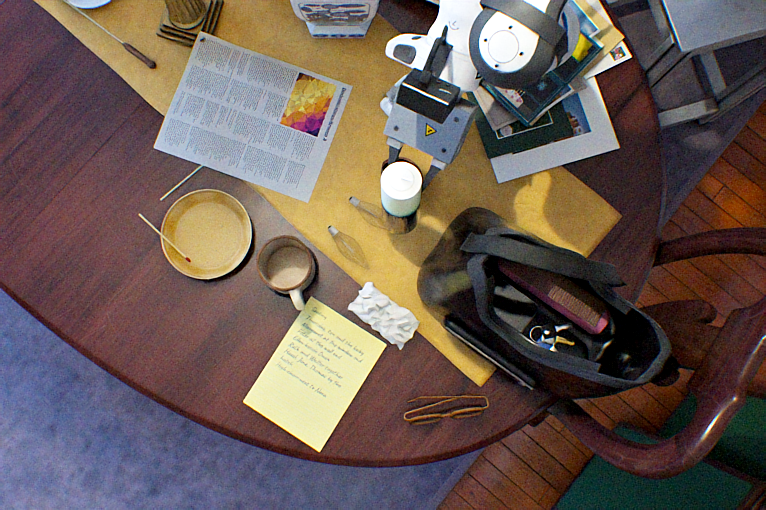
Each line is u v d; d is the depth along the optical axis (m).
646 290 2.016
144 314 1.246
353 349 1.233
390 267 1.255
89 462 1.943
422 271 1.181
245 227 1.255
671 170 2.053
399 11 1.320
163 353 1.237
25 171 1.280
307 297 1.251
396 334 1.224
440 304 1.166
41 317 1.248
